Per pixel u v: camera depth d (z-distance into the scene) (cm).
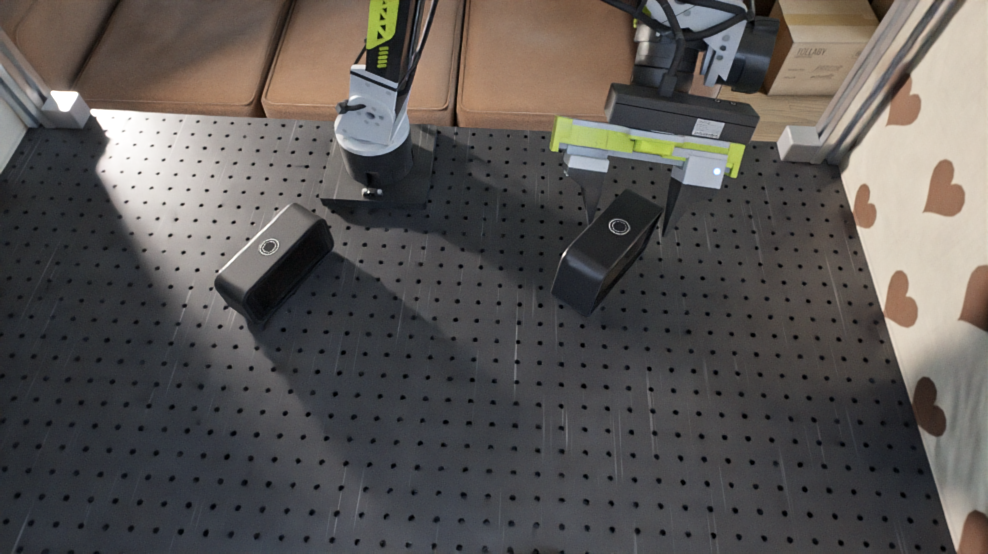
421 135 86.3
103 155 85.9
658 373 69.9
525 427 66.6
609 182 84.2
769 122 215.8
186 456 64.6
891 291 72.9
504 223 80.5
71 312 73.2
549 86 161.7
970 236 60.8
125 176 84.0
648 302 74.6
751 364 70.6
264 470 63.9
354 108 70.5
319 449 65.1
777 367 70.4
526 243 78.9
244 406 67.5
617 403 68.0
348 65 163.6
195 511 61.8
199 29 172.1
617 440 65.9
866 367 70.5
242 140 87.6
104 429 66.0
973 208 60.6
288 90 161.1
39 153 86.1
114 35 171.2
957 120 63.4
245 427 66.3
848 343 72.1
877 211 76.4
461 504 62.4
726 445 65.8
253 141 87.5
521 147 87.4
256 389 68.5
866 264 77.8
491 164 85.7
